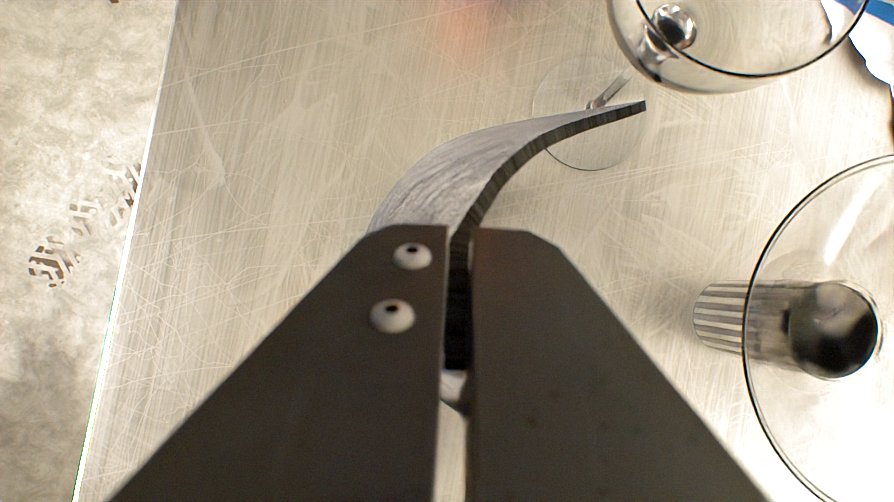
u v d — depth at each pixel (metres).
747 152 0.340
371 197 0.329
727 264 0.338
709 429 0.071
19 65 1.198
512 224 0.332
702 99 0.340
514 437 0.068
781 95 0.342
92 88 1.204
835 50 0.344
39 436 1.181
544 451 0.066
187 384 0.321
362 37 0.331
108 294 1.195
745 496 0.063
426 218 0.141
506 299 0.088
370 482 0.062
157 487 0.061
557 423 0.070
